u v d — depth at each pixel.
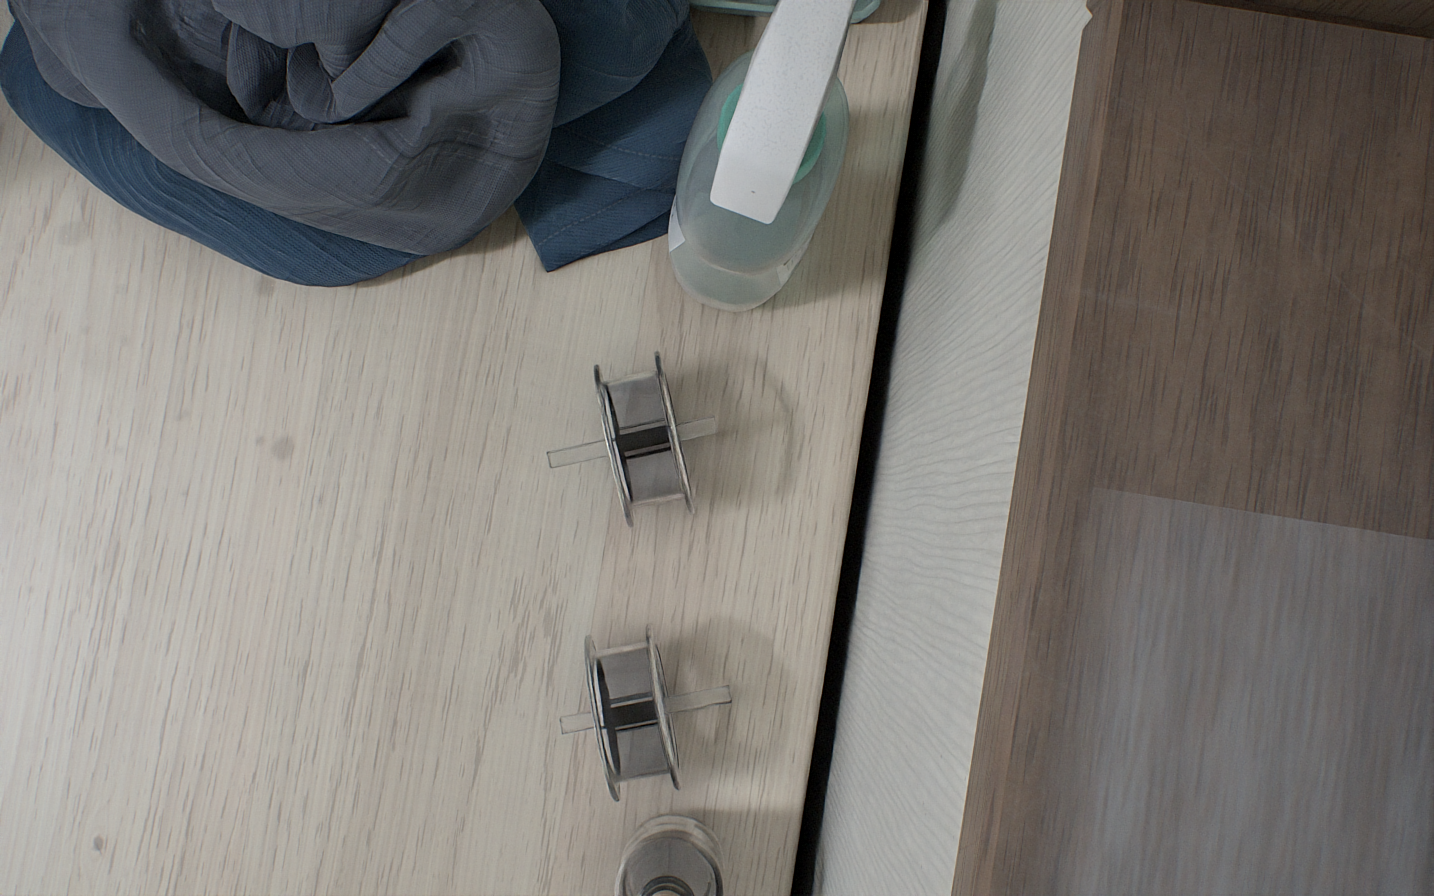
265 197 0.634
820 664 0.701
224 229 0.678
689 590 0.702
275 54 0.630
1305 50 0.275
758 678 0.701
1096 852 0.271
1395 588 0.272
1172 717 0.272
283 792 0.700
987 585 0.384
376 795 0.699
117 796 0.700
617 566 0.702
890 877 0.470
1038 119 0.417
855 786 0.601
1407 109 0.275
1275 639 0.272
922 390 0.586
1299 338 0.274
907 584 0.539
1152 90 0.275
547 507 0.703
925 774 0.434
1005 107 0.483
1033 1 0.460
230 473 0.704
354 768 0.700
